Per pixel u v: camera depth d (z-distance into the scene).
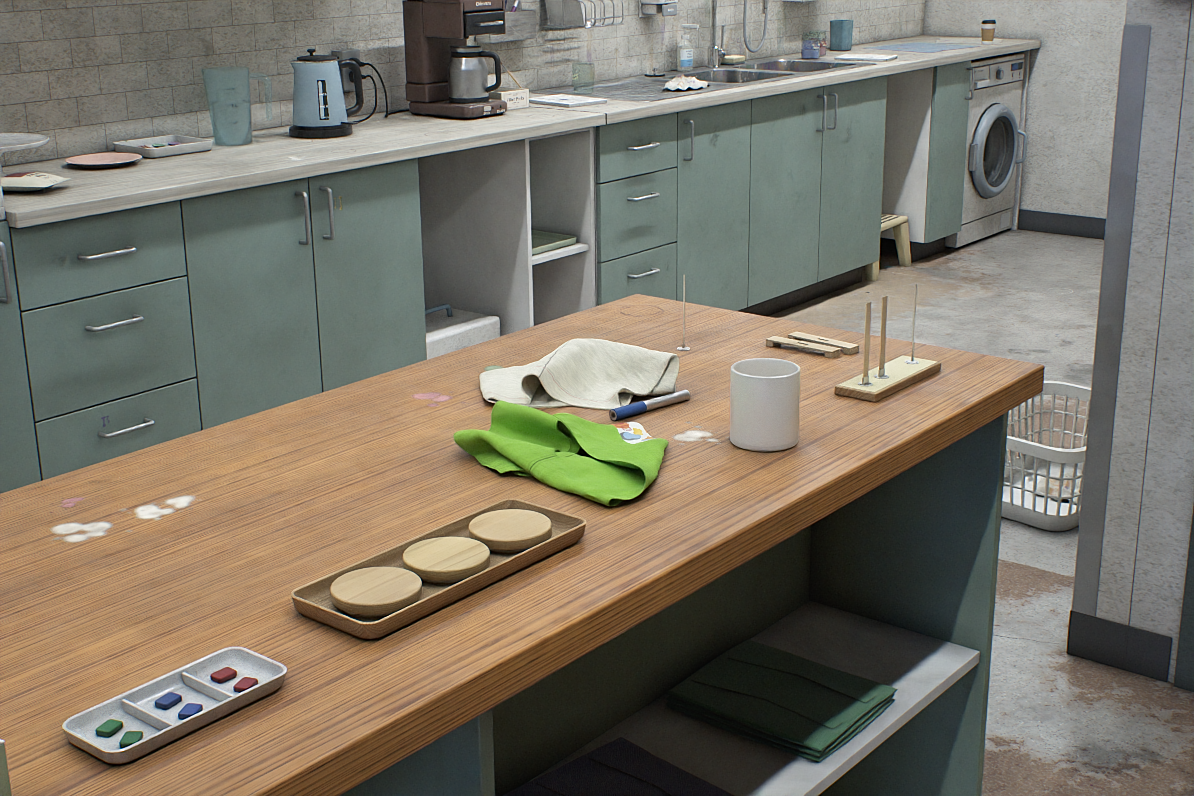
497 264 4.854
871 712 2.015
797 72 5.970
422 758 1.390
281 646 1.319
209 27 4.374
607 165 4.956
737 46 6.424
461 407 1.951
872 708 2.022
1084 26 7.149
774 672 2.102
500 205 4.785
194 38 4.342
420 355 4.443
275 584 1.441
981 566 2.174
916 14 7.568
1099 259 6.926
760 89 5.509
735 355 2.162
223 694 1.214
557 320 2.360
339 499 1.649
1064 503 4.095
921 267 6.818
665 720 2.031
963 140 6.911
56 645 1.326
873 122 6.248
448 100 4.881
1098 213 7.322
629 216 5.096
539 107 5.027
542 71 5.507
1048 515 3.904
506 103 4.839
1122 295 3.018
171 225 3.696
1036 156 7.447
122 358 3.656
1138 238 2.972
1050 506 4.076
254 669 1.268
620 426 1.825
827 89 5.925
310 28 4.657
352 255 4.168
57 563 1.495
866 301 6.241
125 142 4.191
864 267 6.831
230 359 3.908
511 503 1.589
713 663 2.131
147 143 4.241
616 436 1.805
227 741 1.168
